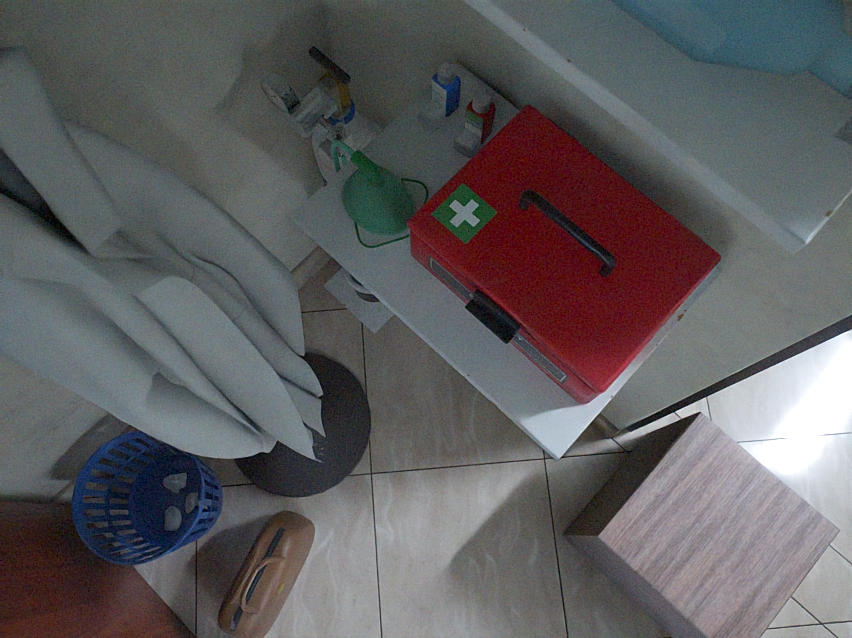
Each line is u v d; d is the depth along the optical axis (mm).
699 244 752
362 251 849
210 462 1687
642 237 754
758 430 1704
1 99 374
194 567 1621
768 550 1304
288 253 1633
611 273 743
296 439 1076
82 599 1291
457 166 880
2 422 1211
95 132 478
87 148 465
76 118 873
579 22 489
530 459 1688
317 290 1806
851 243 663
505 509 1655
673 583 1289
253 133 1189
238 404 881
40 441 1355
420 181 875
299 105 981
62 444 1431
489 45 852
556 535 1638
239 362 762
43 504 1502
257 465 1656
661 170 790
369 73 1161
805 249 715
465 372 808
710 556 1302
